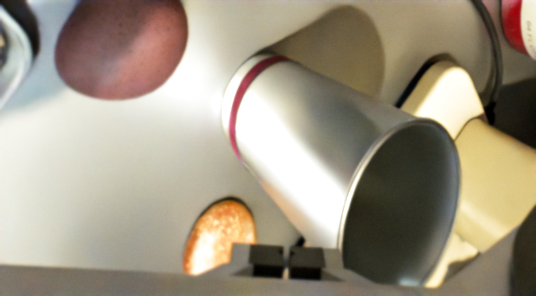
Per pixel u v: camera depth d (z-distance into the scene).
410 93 0.615
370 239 0.457
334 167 0.387
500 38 0.702
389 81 0.610
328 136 0.403
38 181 0.428
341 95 0.431
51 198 0.436
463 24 0.660
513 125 0.746
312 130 0.414
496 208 0.566
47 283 0.130
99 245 0.463
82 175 0.446
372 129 0.389
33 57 0.412
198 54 0.483
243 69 0.500
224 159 0.514
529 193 0.561
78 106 0.435
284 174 0.424
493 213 0.565
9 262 0.426
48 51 0.417
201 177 0.504
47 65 0.418
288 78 0.466
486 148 0.608
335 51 0.563
